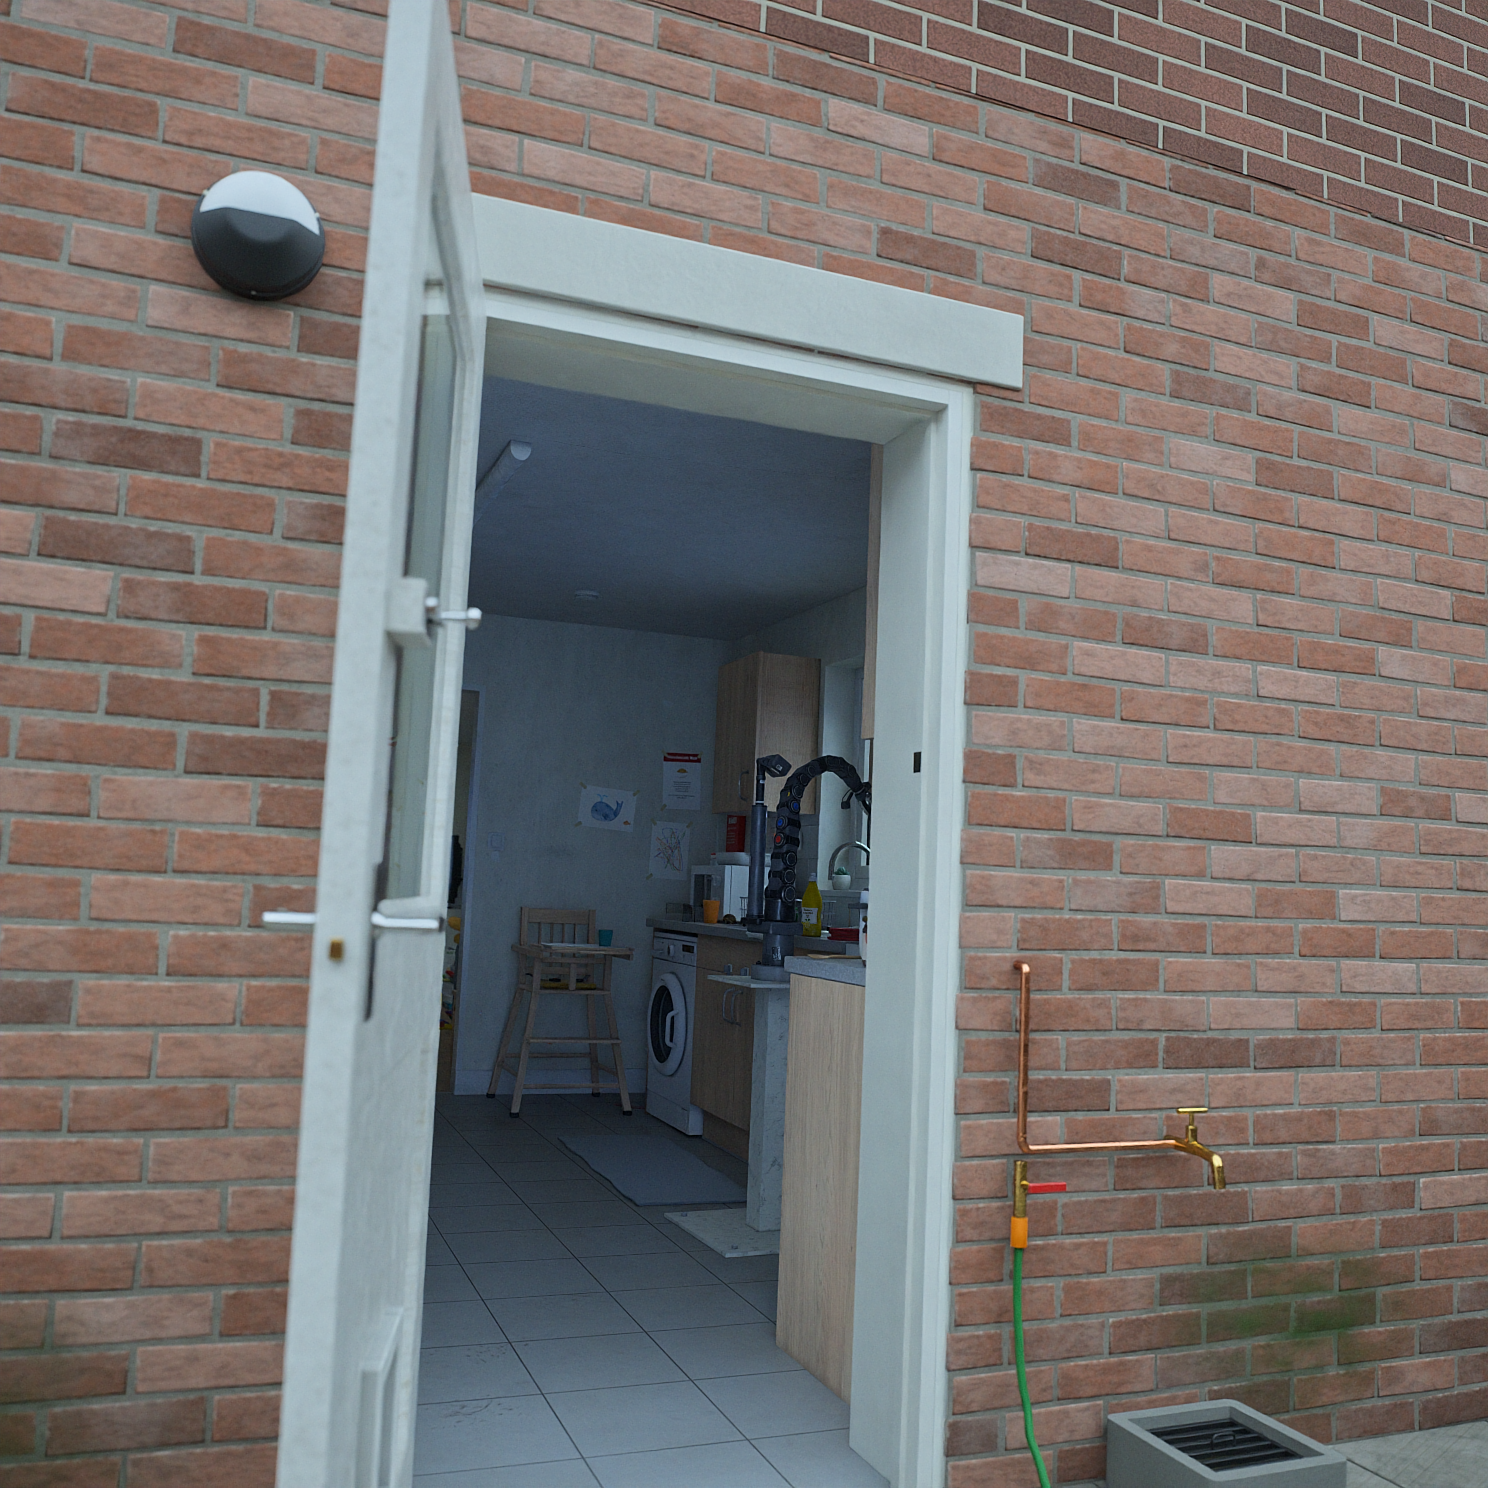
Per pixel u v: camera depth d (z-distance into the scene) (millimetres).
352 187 2175
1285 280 2892
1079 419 2662
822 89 2509
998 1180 2450
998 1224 2443
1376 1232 2768
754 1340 3195
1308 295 2916
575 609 6671
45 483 1969
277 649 2070
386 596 1257
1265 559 2807
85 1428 1884
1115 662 2641
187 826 2005
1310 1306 2686
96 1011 1936
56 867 1936
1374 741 2872
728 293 2389
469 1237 3997
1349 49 3025
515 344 2334
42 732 1942
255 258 2029
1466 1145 2874
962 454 2565
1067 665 2601
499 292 2259
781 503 4683
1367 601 2901
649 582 6002
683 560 5568
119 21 2062
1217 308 2817
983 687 2526
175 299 2058
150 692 2000
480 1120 5938
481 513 4771
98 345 2014
